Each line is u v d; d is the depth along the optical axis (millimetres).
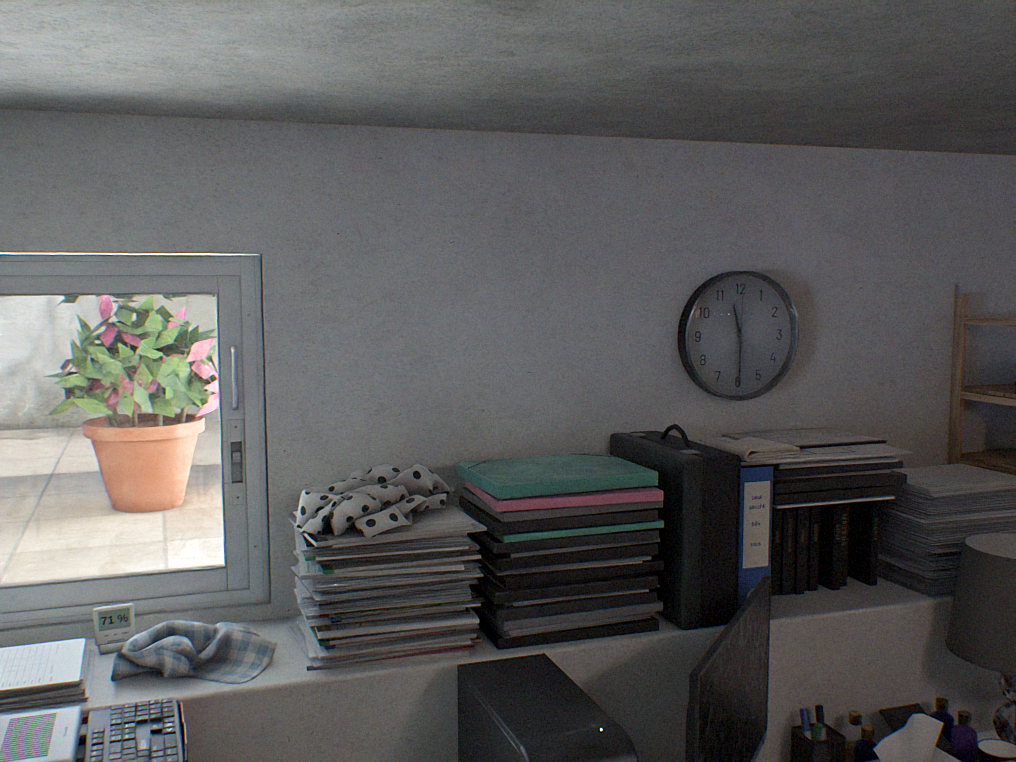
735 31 1289
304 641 1961
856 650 2208
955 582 2321
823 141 2375
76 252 1958
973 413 2705
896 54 1427
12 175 1910
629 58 1451
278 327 2096
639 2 1150
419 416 2212
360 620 1908
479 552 2036
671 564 2094
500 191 2221
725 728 1736
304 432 2134
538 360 2289
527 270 2259
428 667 1892
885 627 2228
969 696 2325
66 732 1528
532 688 1746
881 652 2231
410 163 2151
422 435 2218
